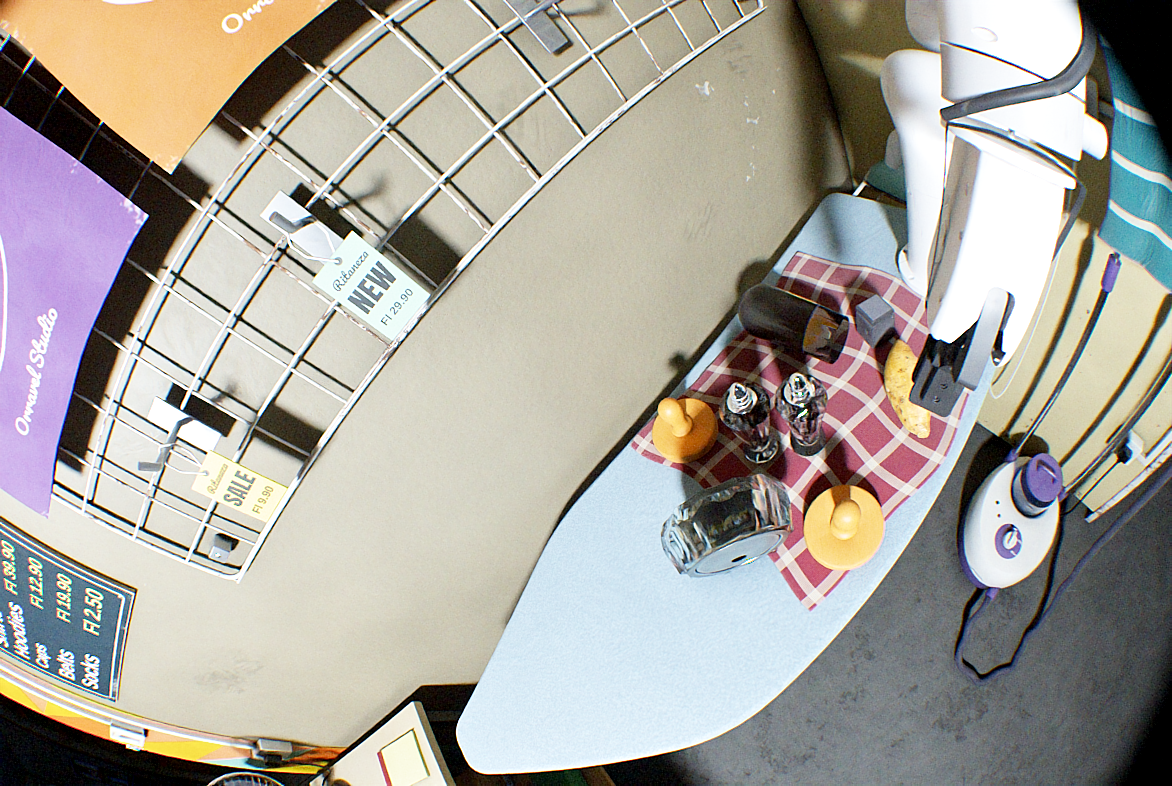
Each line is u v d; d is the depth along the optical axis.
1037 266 0.067
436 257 0.378
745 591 0.388
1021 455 0.646
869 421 0.373
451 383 0.458
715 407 0.517
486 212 0.377
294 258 0.312
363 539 0.505
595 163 0.398
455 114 0.309
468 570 0.635
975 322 0.110
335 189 0.299
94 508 0.287
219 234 0.265
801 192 0.572
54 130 0.109
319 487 0.438
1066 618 0.354
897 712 0.633
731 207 0.517
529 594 0.560
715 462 0.482
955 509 0.767
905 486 0.317
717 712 0.338
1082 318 0.261
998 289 0.092
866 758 0.618
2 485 0.160
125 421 0.282
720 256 0.555
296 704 0.616
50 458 0.193
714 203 0.499
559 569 0.551
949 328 0.120
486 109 0.319
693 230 0.507
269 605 0.479
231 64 0.152
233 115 0.216
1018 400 0.553
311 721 0.667
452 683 0.818
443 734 0.975
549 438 0.573
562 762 0.400
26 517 0.224
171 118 0.153
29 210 0.104
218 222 0.248
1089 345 0.265
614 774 1.023
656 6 0.306
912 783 0.479
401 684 0.730
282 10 0.147
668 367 0.619
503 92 0.315
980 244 0.086
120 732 0.378
